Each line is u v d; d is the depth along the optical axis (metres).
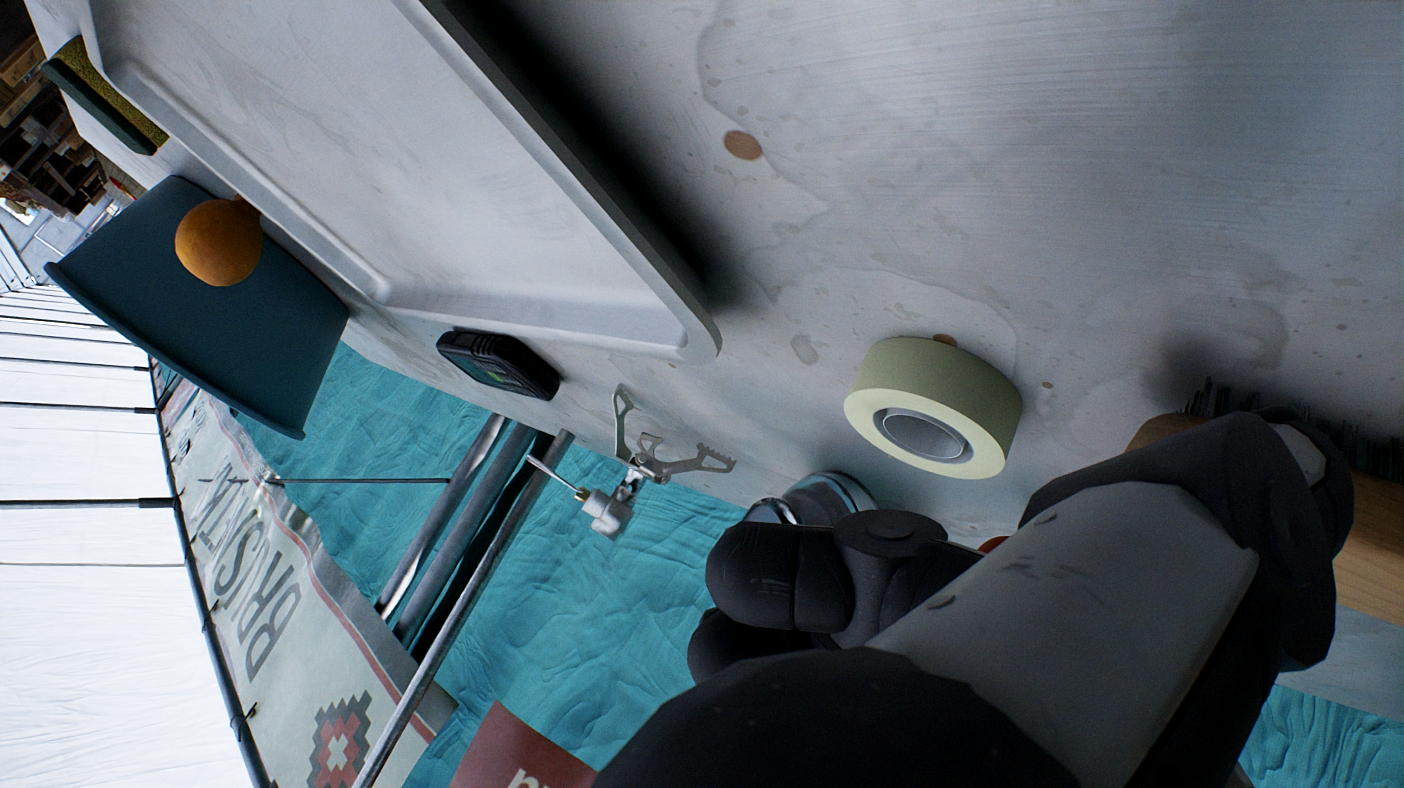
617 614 0.909
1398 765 0.377
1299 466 0.051
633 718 0.814
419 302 0.403
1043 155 0.108
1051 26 0.086
